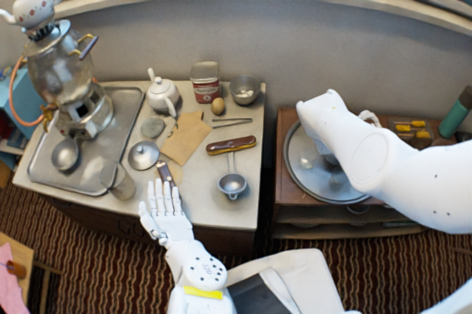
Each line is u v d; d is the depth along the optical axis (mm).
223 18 756
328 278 760
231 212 662
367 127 366
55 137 796
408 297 973
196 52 866
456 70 786
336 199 798
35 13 449
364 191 312
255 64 894
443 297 929
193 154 763
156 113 855
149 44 841
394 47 769
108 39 818
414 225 1104
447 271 1015
